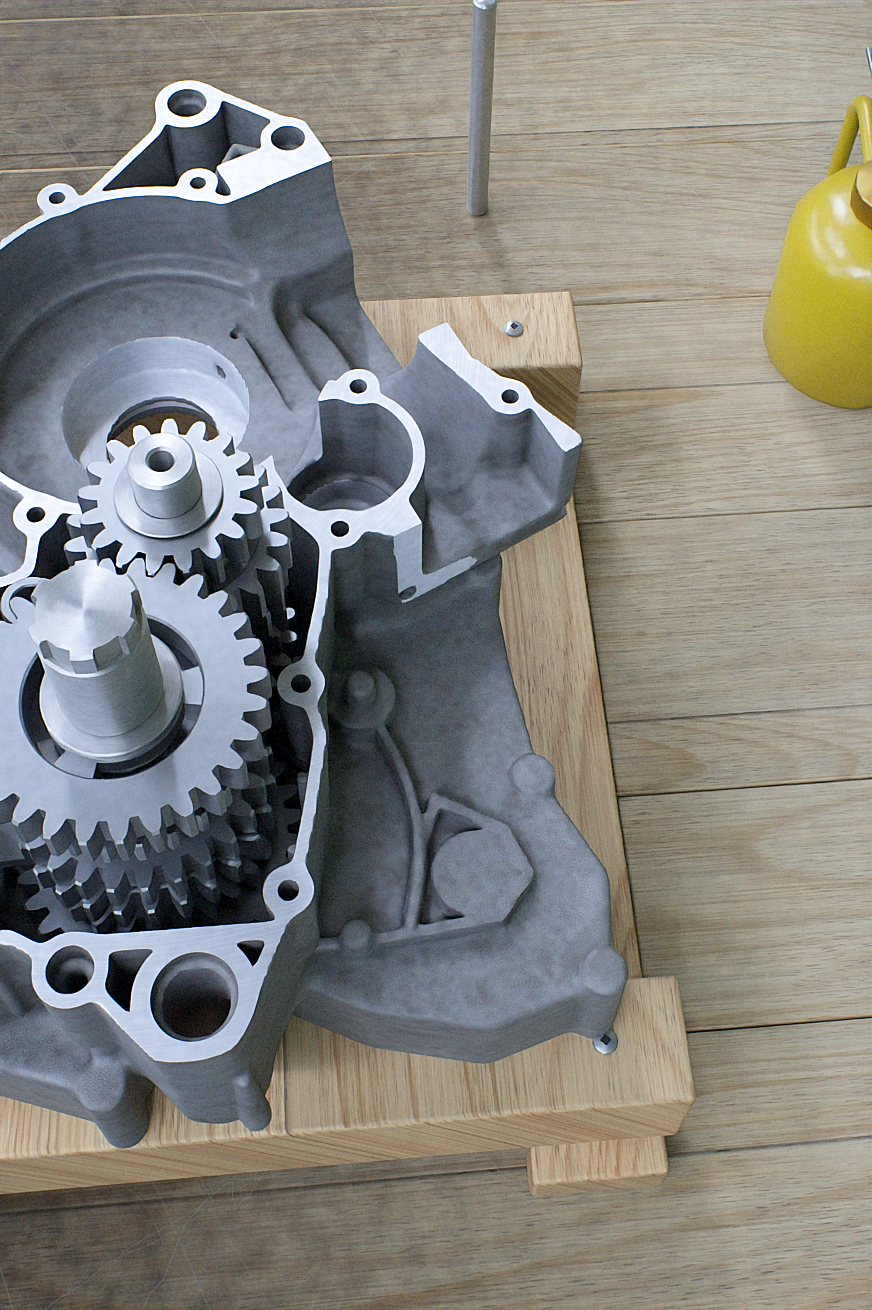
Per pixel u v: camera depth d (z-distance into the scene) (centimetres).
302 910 39.2
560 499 48.8
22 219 71.6
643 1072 46.7
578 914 45.2
